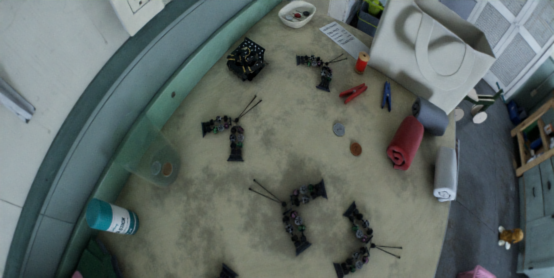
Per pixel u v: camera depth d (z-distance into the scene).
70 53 0.140
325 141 0.340
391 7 0.282
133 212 0.279
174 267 0.251
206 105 0.380
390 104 0.361
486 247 0.852
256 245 0.271
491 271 0.745
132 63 0.249
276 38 0.462
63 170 0.177
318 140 0.341
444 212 0.268
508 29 0.989
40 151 0.129
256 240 0.274
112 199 0.282
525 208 0.793
